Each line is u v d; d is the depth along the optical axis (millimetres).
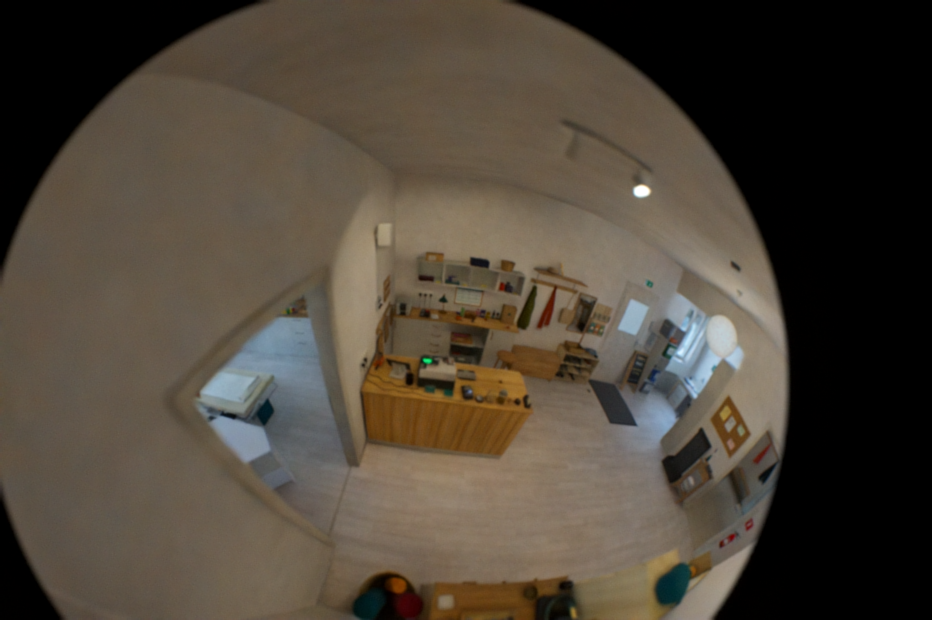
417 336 3577
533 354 3434
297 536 1123
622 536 1477
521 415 1987
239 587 581
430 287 3376
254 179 481
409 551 1839
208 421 525
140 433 318
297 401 3311
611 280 2401
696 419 1483
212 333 522
